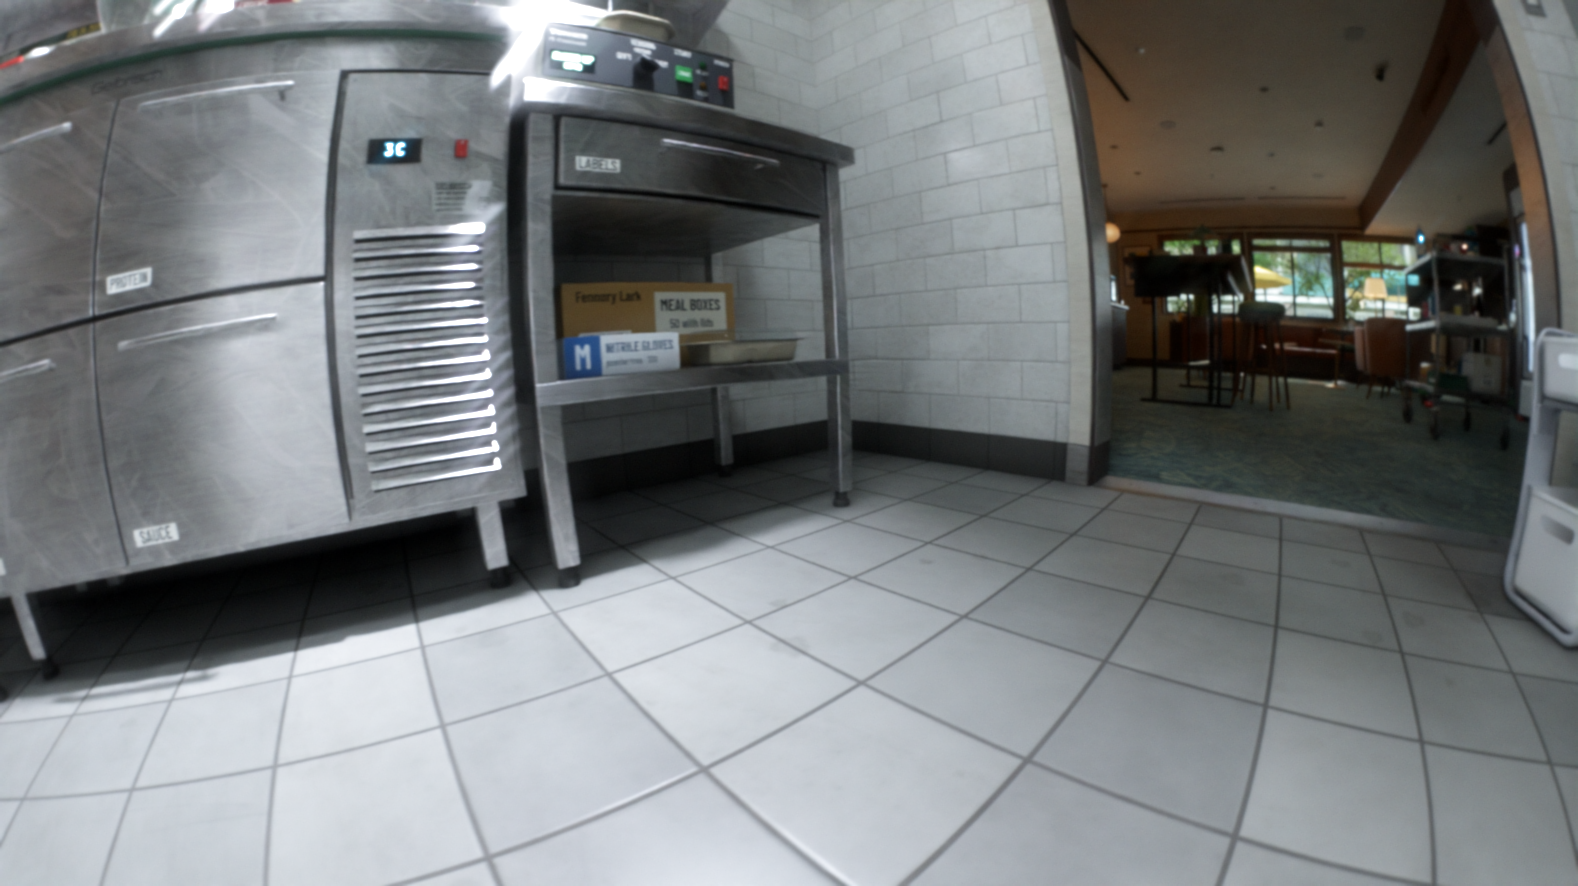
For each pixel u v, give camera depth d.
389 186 0.579
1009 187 1.250
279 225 0.482
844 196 1.693
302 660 0.532
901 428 1.677
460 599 0.765
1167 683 0.450
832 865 0.314
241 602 0.665
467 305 0.681
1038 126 1.140
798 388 1.783
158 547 0.405
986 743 0.427
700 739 0.468
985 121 1.251
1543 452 0.232
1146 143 4.713
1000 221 1.294
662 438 1.491
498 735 0.455
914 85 1.390
